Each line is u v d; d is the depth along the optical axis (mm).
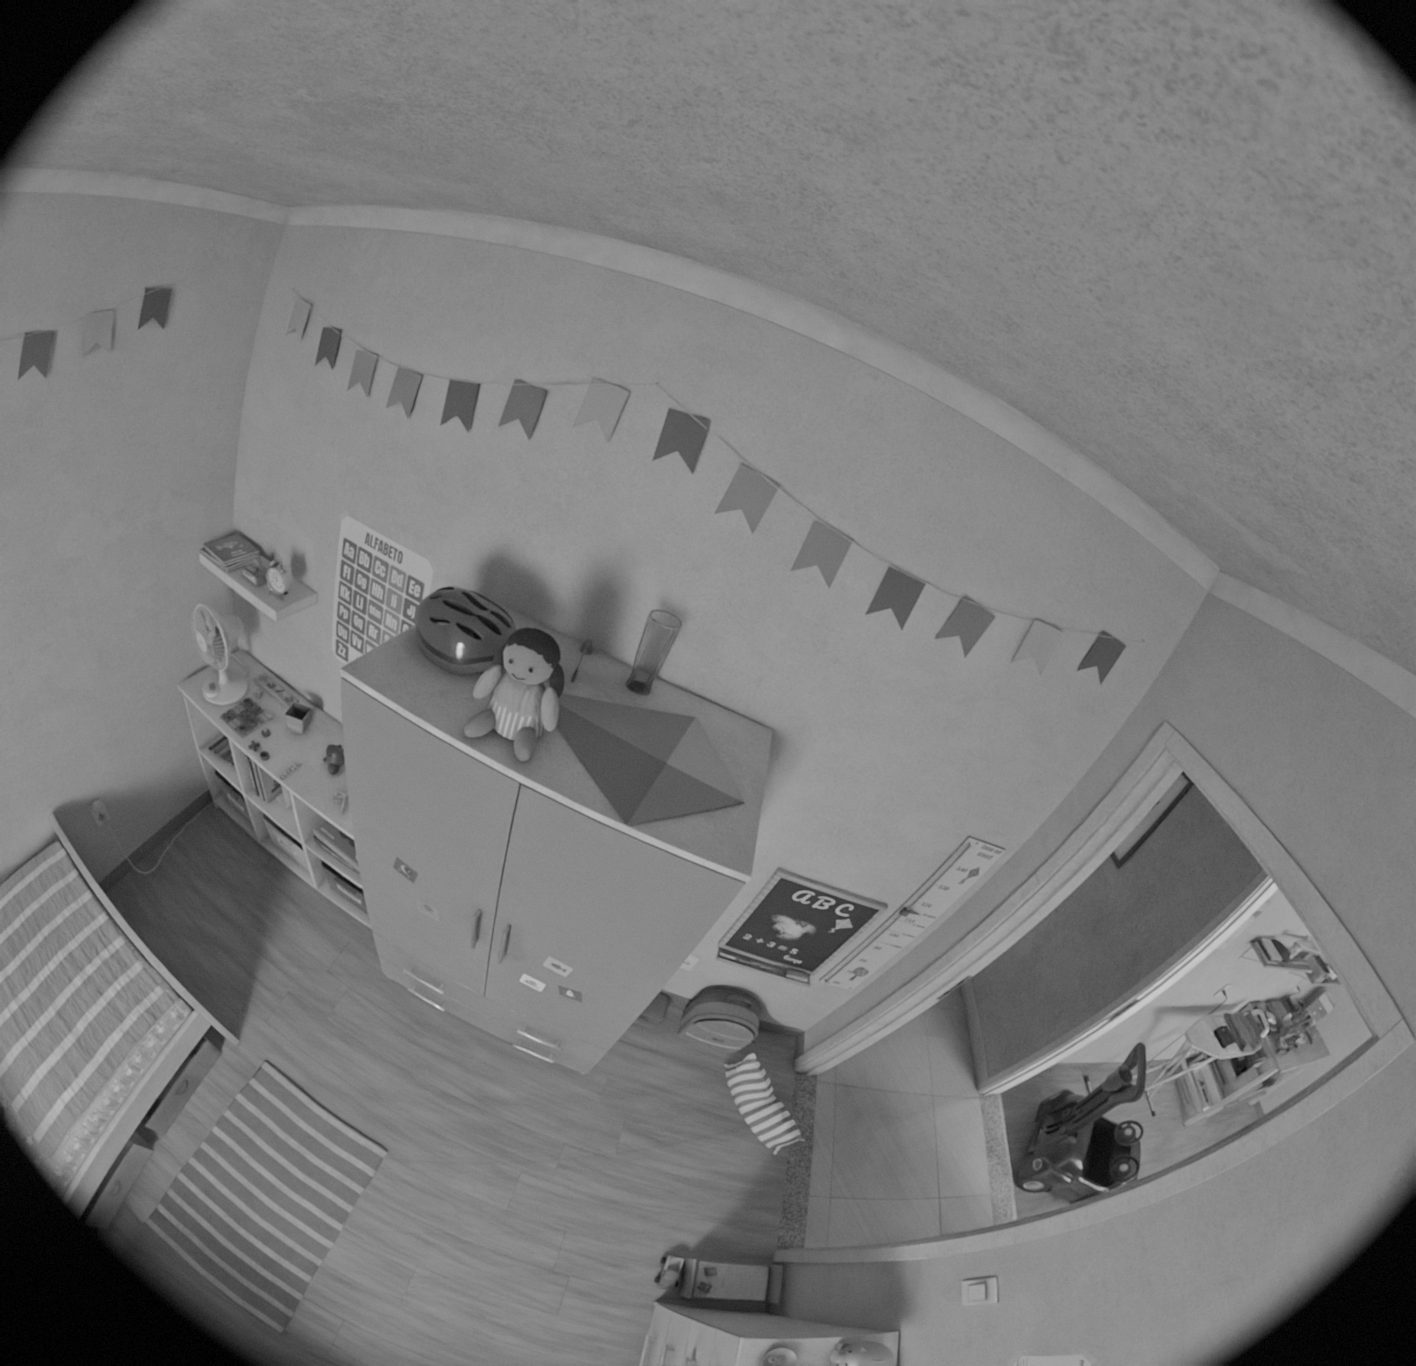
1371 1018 209
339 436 1188
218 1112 606
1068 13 79
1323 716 576
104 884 858
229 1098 680
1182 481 645
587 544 1225
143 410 768
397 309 1028
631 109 329
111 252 376
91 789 838
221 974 1035
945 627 1169
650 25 189
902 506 1092
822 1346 389
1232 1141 299
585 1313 610
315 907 1542
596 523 1201
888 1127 1640
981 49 135
